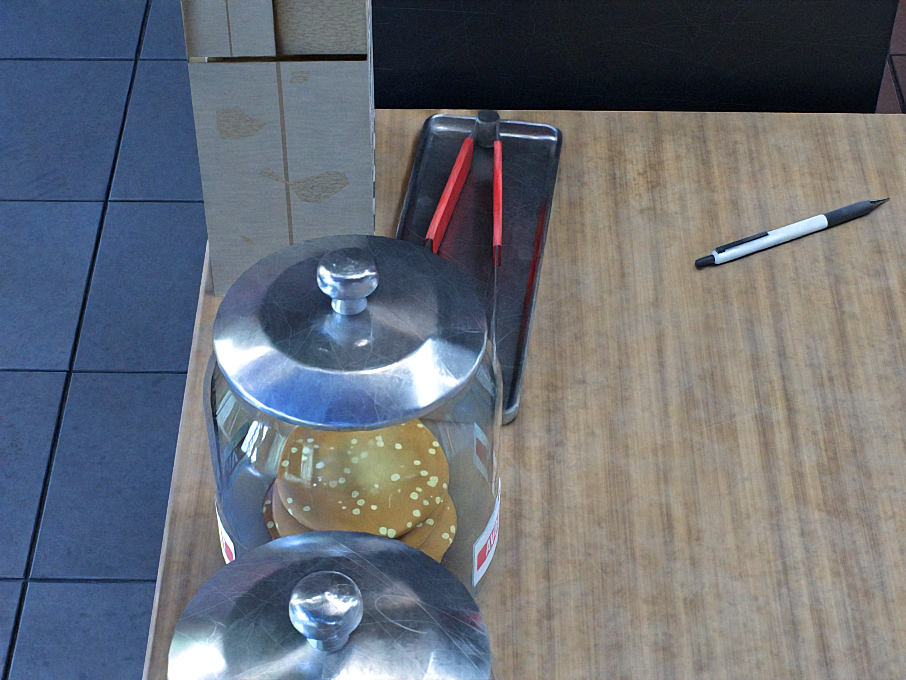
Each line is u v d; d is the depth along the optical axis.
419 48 1.204
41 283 2.411
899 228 1.127
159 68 2.747
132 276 2.422
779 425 1.009
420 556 0.726
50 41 2.794
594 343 1.054
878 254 1.110
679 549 0.947
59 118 2.660
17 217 2.504
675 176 1.160
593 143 1.183
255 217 1.038
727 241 1.117
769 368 1.040
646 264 1.102
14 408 2.251
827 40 1.198
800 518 0.962
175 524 0.956
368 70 1.005
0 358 2.312
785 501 0.971
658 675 0.892
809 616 0.917
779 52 1.205
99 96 2.698
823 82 1.222
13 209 2.516
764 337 1.058
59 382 2.283
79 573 2.071
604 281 1.091
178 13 2.848
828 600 0.924
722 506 0.968
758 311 1.074
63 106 2.681
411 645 0.684
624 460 0.990
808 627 0.913
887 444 1.000
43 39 2.798
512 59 1.210
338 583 0.670
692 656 0.900
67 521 2.125
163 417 2.242
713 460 0.991
